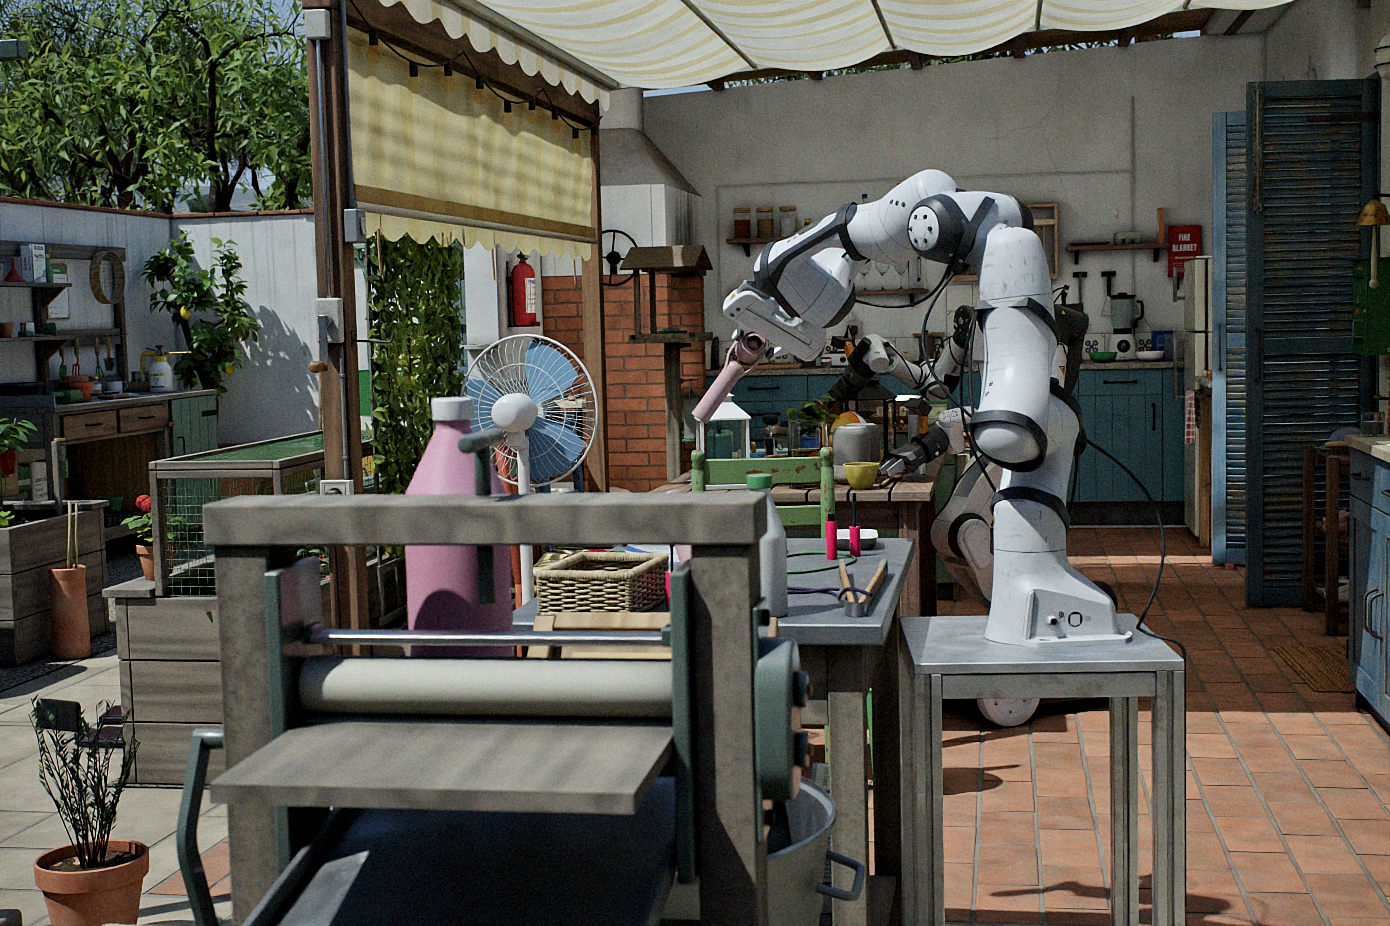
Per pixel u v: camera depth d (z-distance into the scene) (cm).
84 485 981.0
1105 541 917.6
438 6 527.8
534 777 129.0
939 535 540.6
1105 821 425.7
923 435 512.0
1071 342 528.1
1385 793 443.2
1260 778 459.8
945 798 448.7
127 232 1049.4
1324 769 467.1
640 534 138.7
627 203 874.1
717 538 137.7
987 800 446.2
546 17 565.7
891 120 1024.0
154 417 944.0
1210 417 890.1
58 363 971.2
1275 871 385.4
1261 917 357.1
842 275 306.9
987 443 262.6
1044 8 687.6
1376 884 376.2
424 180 545.0
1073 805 439.3
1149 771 469.6
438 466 153.3
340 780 129.8
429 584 153.1
